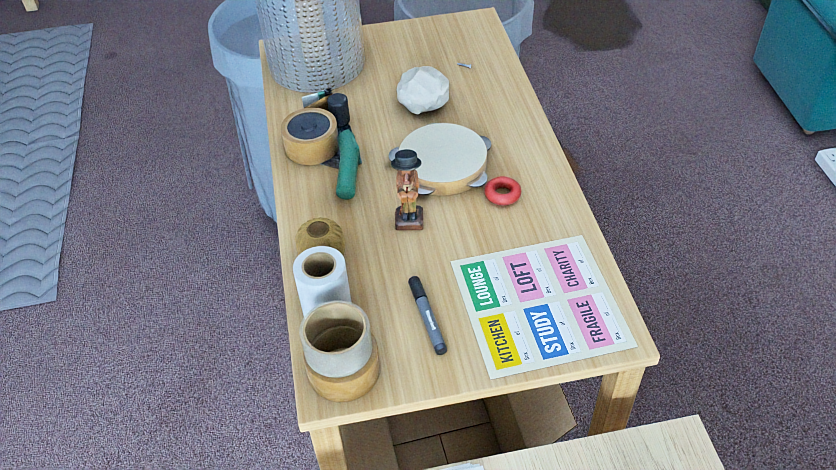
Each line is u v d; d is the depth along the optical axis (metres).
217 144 2.521
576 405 1.852
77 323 2.065
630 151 2.428
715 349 1.940
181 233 2.267
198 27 2.974
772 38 2.506
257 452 1.801
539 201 1.298
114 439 1.836
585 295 1.165
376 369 1.063
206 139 2.539
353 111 1.470
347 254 1.236
